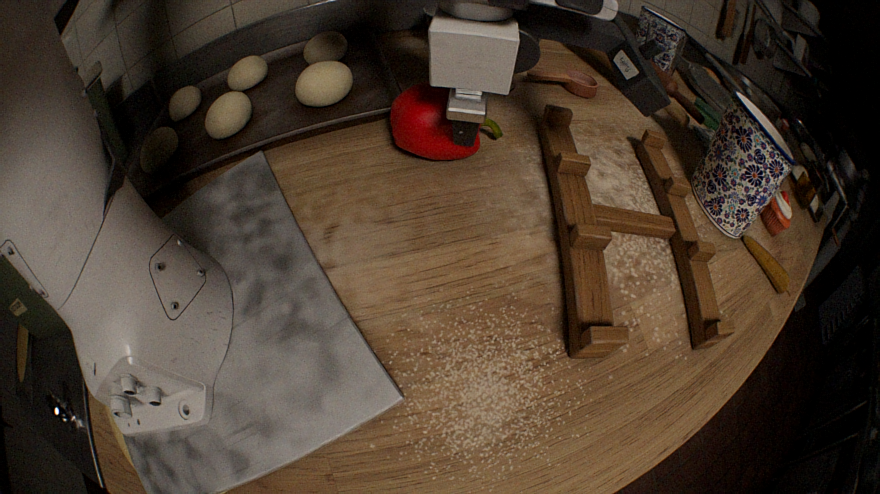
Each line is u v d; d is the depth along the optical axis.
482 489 0.169
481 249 0.263
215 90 0.442
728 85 0.569
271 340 0.208
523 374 0.212
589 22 0.165
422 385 0.208
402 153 0.321
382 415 0.196
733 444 0.764
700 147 0.372
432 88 0.265
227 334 0.203
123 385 0.110
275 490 0.159
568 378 0.209
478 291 0.244
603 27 0.163
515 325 0.230
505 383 0.209
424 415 0.197
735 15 0.350
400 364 0.215
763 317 0.219
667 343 0.217
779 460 0.513
